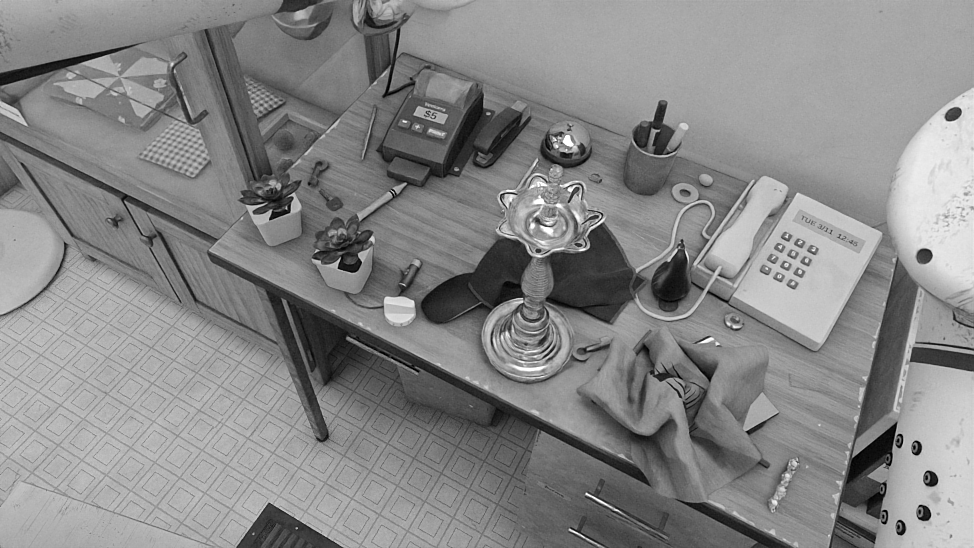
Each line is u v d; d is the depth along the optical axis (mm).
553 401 932
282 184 1027
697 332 1002
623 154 1206
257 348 1809
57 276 1919
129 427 1676
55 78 1566
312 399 1504
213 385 1745
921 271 278
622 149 1213
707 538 986
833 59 979
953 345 297
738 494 868
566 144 1158
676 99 1148
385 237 1084
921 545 289
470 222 1107
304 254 1060
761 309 998
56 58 329
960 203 270
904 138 1011
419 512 1581
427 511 1583
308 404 1501
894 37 921
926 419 300
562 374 956
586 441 902
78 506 913
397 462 1646
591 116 1260
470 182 1157
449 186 1150
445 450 1667
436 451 1664
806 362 980
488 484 1623
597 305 1018
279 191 1030
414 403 1734
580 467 1024
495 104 1270
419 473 1632
